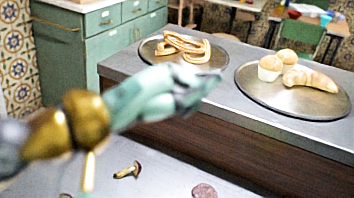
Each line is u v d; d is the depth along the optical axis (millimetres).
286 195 698
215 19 4170
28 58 2105
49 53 2070
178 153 784
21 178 657
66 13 1843
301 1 3446
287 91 752
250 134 668
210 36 1062
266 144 661
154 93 280
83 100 261
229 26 3360
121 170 711
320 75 771
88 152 264
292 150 640
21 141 242
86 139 258
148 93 279
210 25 4239
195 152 765
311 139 610
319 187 650
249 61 873
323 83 762
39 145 243
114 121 277
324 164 621
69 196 594
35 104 2313
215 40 1033
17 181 649
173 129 764
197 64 828
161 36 977
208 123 706
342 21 2872
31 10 1965
